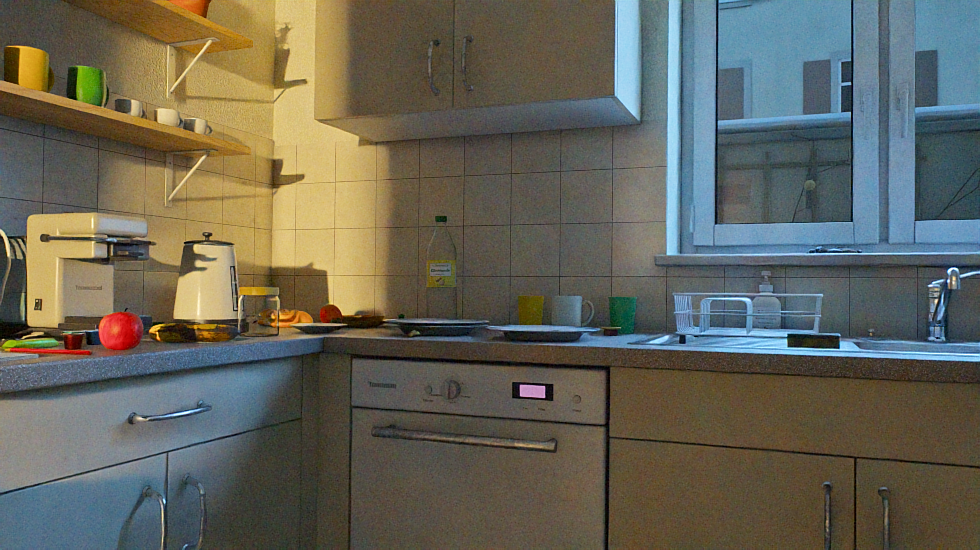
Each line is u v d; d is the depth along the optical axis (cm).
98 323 151.6
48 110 163.8
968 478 132.2
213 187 230.0
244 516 155.8
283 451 167.7
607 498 156.9
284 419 168.0
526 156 224.1
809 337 151.0
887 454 136.8
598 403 155.1
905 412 135.9
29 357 114.6
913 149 209.4
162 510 130.3
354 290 244.2
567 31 185.9
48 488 114.8
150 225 207.6
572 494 157.1
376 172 242.1
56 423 116.0
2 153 168.7
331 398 178.8
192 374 142.2
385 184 240.9
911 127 209.6
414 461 170.2
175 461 138.4
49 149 179.4
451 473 166.9
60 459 116.7
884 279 189.6
